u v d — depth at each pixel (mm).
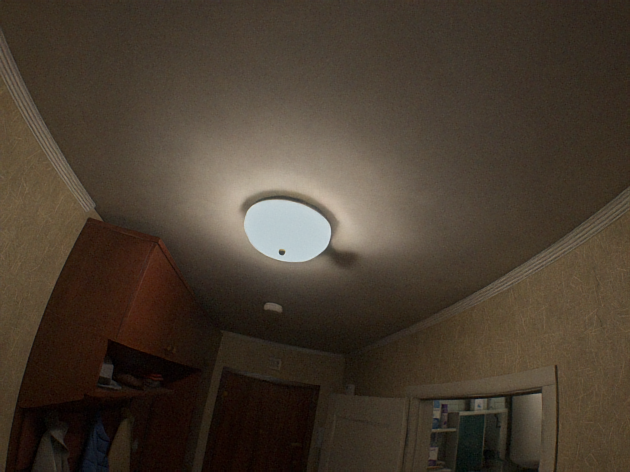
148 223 1043
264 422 2485
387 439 1346
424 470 1179
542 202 604
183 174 750
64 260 871
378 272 1078
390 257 965
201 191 807
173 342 1355
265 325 2233
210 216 920
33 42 376
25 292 661
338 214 803
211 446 2236
